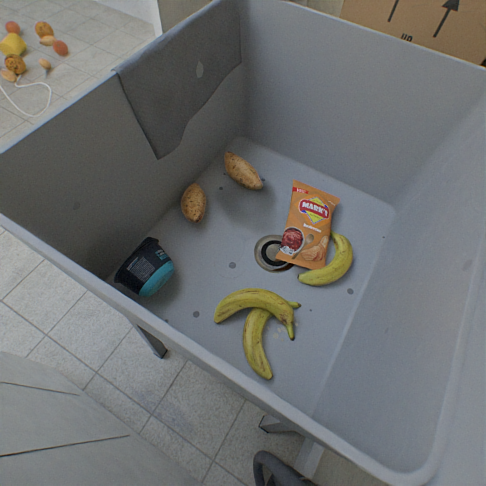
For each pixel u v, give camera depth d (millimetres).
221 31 555
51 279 1160
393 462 235
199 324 559
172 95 502
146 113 482
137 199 566
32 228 399
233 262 624
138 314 252
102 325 1086
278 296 535
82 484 416
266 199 707
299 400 506
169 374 1019
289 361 535
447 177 509
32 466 377
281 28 565
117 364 1026
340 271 594
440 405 233
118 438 730
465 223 358
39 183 384
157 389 996
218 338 548
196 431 944
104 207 501
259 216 683
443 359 260
